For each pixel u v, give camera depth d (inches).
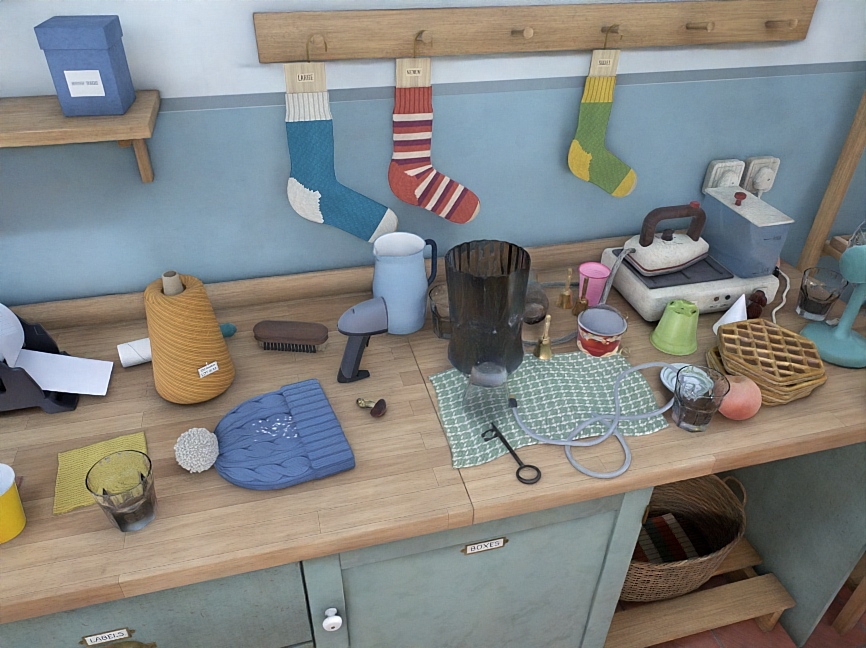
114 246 50.62
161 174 48.46
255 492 38.96
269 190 51.30
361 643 44.80
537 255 60.50
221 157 48.89
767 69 56.72
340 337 52.08
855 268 46.64
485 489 39.45
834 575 61.79
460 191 52.63
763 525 70.62
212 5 43.14
